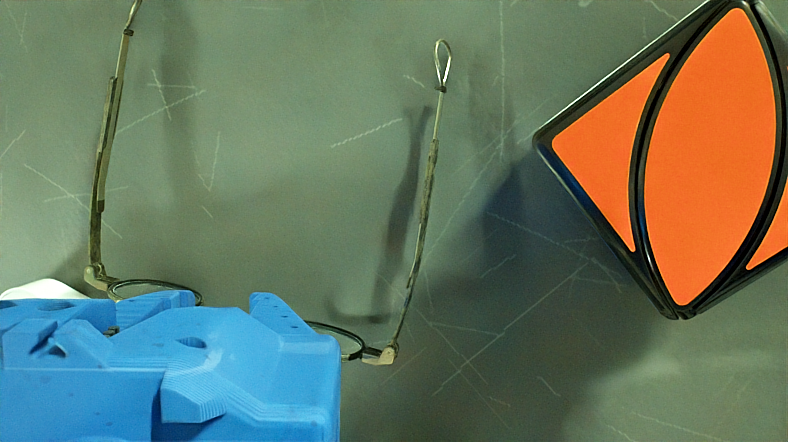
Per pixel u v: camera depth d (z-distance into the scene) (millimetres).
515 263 215
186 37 232
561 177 154
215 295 244
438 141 208
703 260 148
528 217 212
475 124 212
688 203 147
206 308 125
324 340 131
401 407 232
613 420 215
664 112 146
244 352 115
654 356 209
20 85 251
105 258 253
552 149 153
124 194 247
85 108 246
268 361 118
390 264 226
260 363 115
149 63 237
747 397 204
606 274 209
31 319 103
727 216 146
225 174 236
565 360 216
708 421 208
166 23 233
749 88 141
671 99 145
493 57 208
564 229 210
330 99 222
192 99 235
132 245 249
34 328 100
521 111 208
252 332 124
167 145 240
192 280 245
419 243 208
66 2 241
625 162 149
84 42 242
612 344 212
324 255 231
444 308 223
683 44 143
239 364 110
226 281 242
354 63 219
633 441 214
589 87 202
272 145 230
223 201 238
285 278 236
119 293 254
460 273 220
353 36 217
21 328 100
